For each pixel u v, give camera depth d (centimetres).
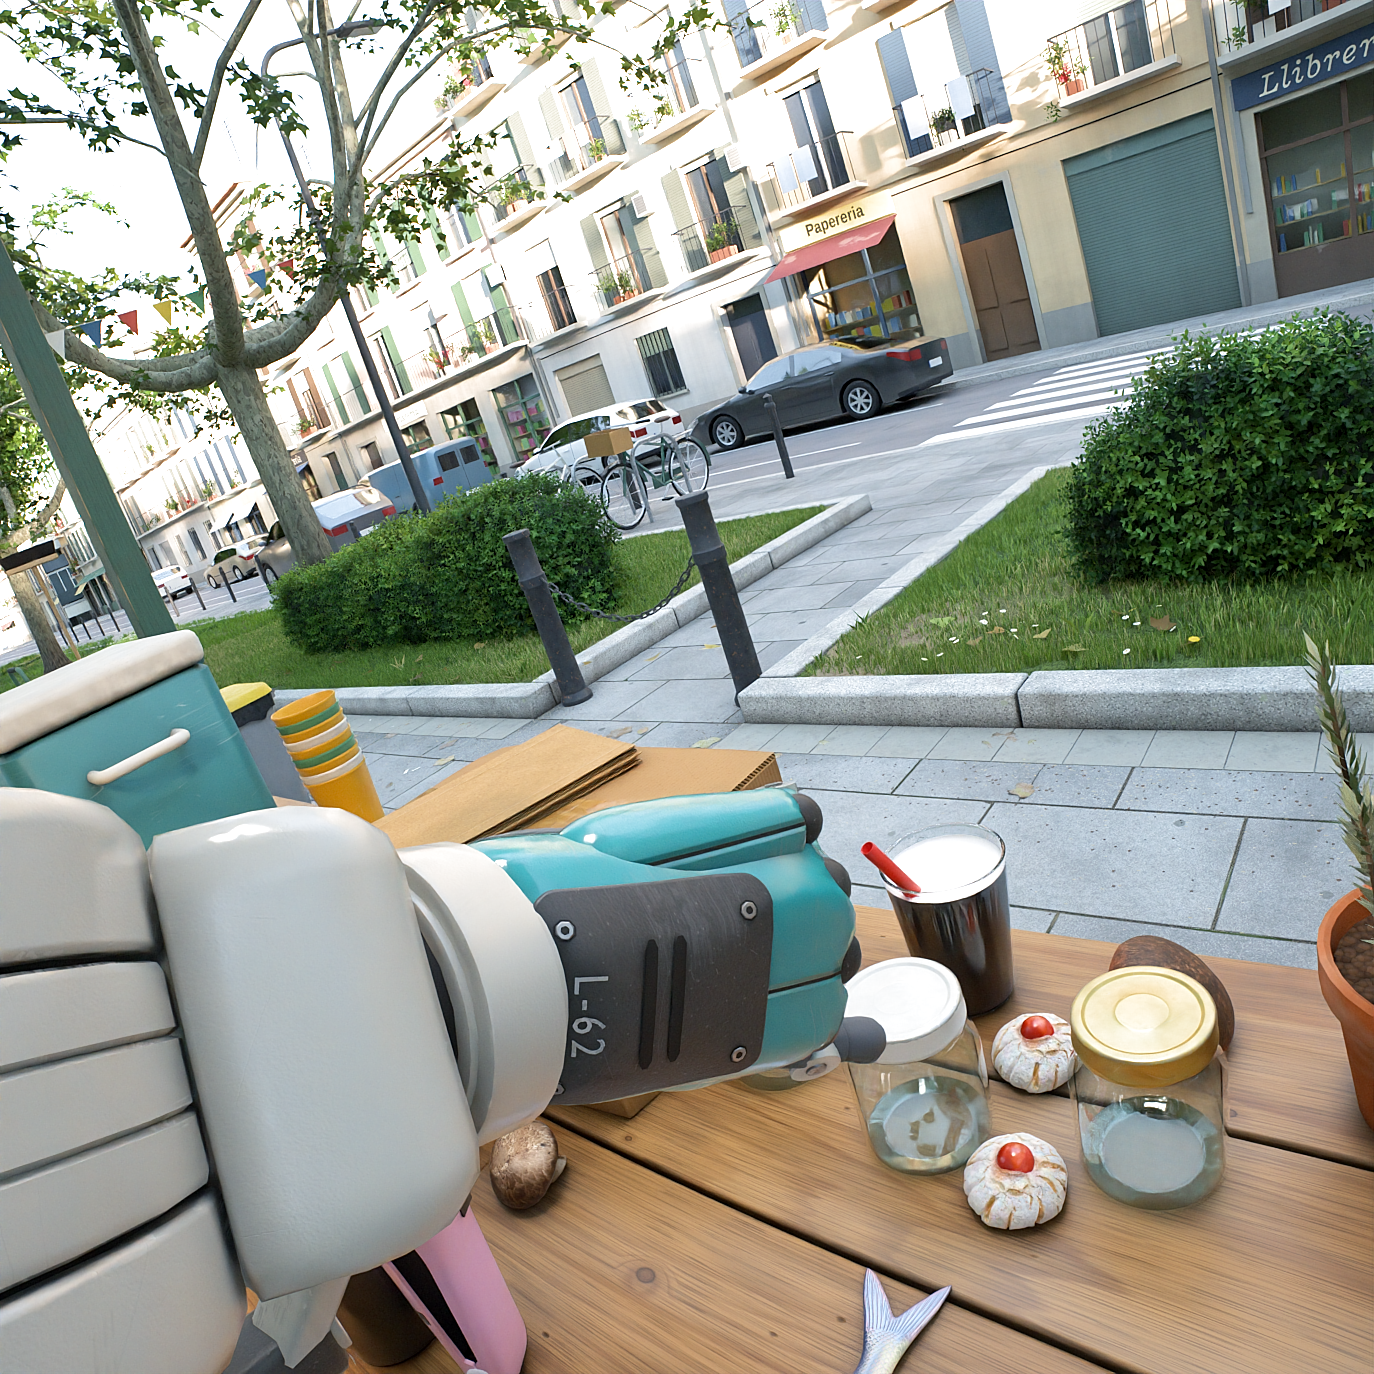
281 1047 8.6
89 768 87.2
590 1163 47.4
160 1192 7.0
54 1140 6.2
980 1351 31.4
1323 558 249.4
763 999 14.0
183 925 8.7
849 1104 45.9
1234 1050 40.3
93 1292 6.1
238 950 8.7
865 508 610.6
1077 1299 32.0
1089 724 235.6
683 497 309.6
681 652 428.5
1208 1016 32.1
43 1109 6.3
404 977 9.4
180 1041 8.8
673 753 64.7
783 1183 42.3
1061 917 170.4
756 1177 43.2
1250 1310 29.3
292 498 885.3
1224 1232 32.3
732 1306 36.6
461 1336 34.6
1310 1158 33.8
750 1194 42.3
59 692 85.2
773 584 498.8
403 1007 9.3
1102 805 201.1
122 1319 6.2
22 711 82.5
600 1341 36.7
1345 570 243.6
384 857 9.9
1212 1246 32.0
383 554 594.0
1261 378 239.5
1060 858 188.2
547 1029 11.0
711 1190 43.4
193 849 9.0
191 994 8.5
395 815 65.6
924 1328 33.0
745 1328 35.4
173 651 93.8
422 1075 9.1
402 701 474.3
